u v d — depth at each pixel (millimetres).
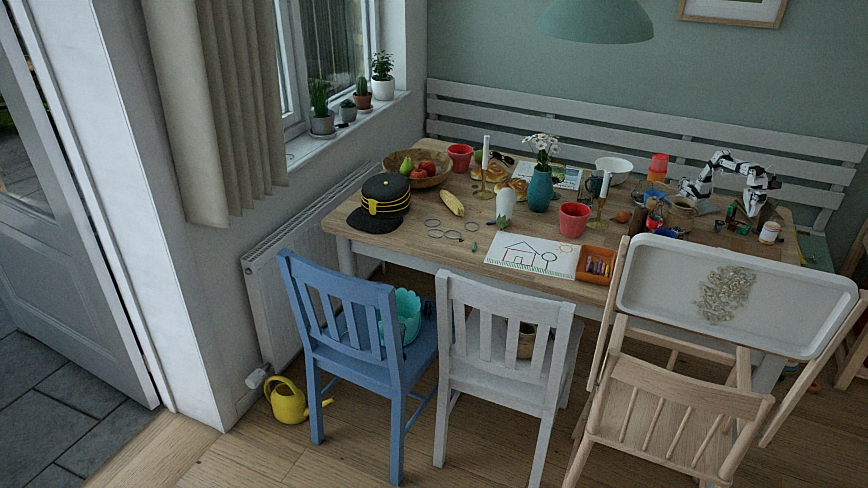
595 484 1975
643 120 2632
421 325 1983
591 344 2570
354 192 2422
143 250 1704
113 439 2094
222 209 1641
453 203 2065
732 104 2497
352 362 1826
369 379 1775
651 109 2650
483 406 2257
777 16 2249
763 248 1917
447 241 1925
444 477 1986
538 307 1451
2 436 2099
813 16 2220
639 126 2654
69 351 2349
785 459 2076
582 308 1783
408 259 1987
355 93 2580
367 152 2637
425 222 2028
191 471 1988
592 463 2046
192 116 1483
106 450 2054
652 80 2583
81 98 1456
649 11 2445
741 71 2418
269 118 1768
